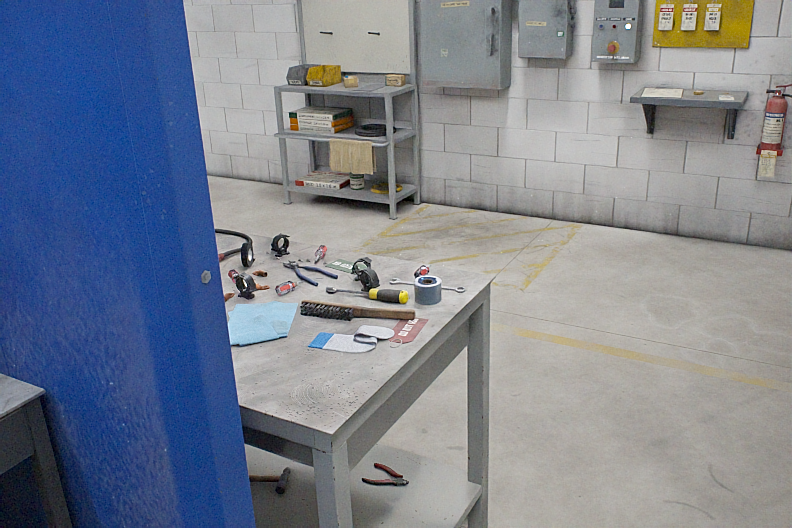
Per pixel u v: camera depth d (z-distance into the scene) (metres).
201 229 1.210
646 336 3.464
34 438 1.542
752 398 2.953
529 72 4.779
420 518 2.076
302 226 5.121
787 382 3.052
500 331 3.566
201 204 1.201
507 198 5.166
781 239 4.383
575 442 2.730
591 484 2.510
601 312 3.714
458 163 5.259
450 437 2.789
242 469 1.406
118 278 1.304
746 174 4.354
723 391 3.008
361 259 1.975
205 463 1.351
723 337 3.426
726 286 3.943
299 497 2.177
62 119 1.230
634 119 4.559
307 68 5.283
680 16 4.224
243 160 6.244
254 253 2.211
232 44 5.878
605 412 2.902
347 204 5.552
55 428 1.594
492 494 2.483
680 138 4.466
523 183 5.067
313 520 2.085
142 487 1.504
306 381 1.523
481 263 4.373
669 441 2.714
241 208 5.561
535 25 4.505
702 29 4.192
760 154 4.151
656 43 4.335
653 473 2.551
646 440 2.725
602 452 2.670
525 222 5.020
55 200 1.316
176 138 1.132
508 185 5.128
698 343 3.383
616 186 4.759
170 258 1.202
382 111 5.416
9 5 1.197
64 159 1.264
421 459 2.321
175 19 1.095
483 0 4.560
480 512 2.235
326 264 2.116
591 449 2.688
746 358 3.243
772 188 4.312
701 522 2.324
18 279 1.463
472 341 2.032
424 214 5.262
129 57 1.092
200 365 1.262
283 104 5.836
